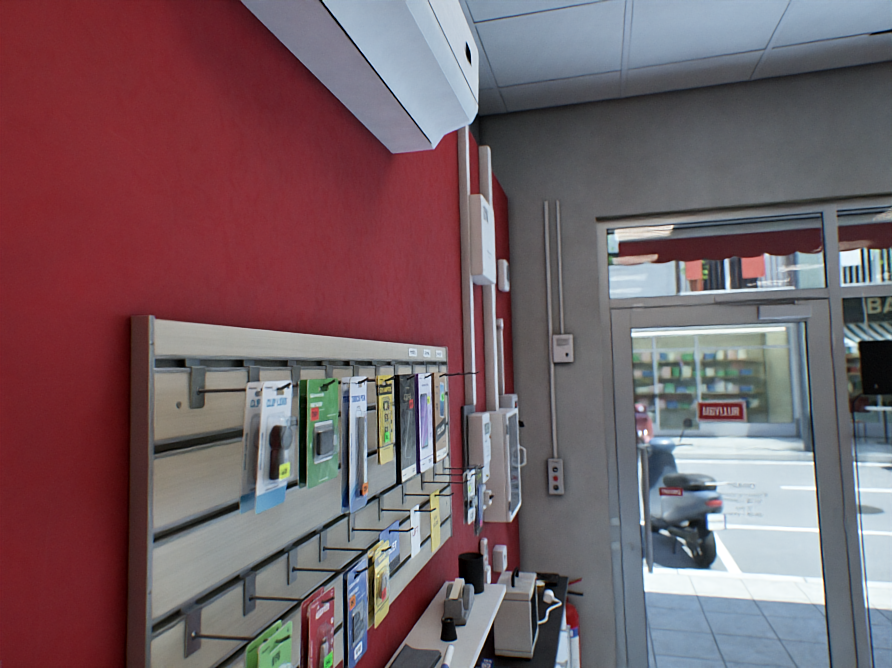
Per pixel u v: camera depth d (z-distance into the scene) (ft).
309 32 3.107
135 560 2.034
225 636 2.205
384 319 4.511
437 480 5.491
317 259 3.479
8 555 1.651
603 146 10.700
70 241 1.873
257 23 2.971
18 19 1.749
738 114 10.214
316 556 3.187
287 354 2.973
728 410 10.187
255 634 2.623
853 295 9.892
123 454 2.039
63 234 1.850
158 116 2.270
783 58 9.519
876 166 9.708
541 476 10.663
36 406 1.742
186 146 2.414
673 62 9.589
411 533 3.955
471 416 6.841
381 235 4.523
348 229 3.929
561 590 8.611
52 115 1.836
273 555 2.869
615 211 10.595
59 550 1.798
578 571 10.441
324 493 3.301
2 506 1.639
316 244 3.475
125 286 2.075
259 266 2.885
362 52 3.271
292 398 3.003
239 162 2.763
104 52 2.040
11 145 1.706
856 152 9.782
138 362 2.071
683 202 10.342
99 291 1.969
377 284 4.399
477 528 5.489
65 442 1.828
